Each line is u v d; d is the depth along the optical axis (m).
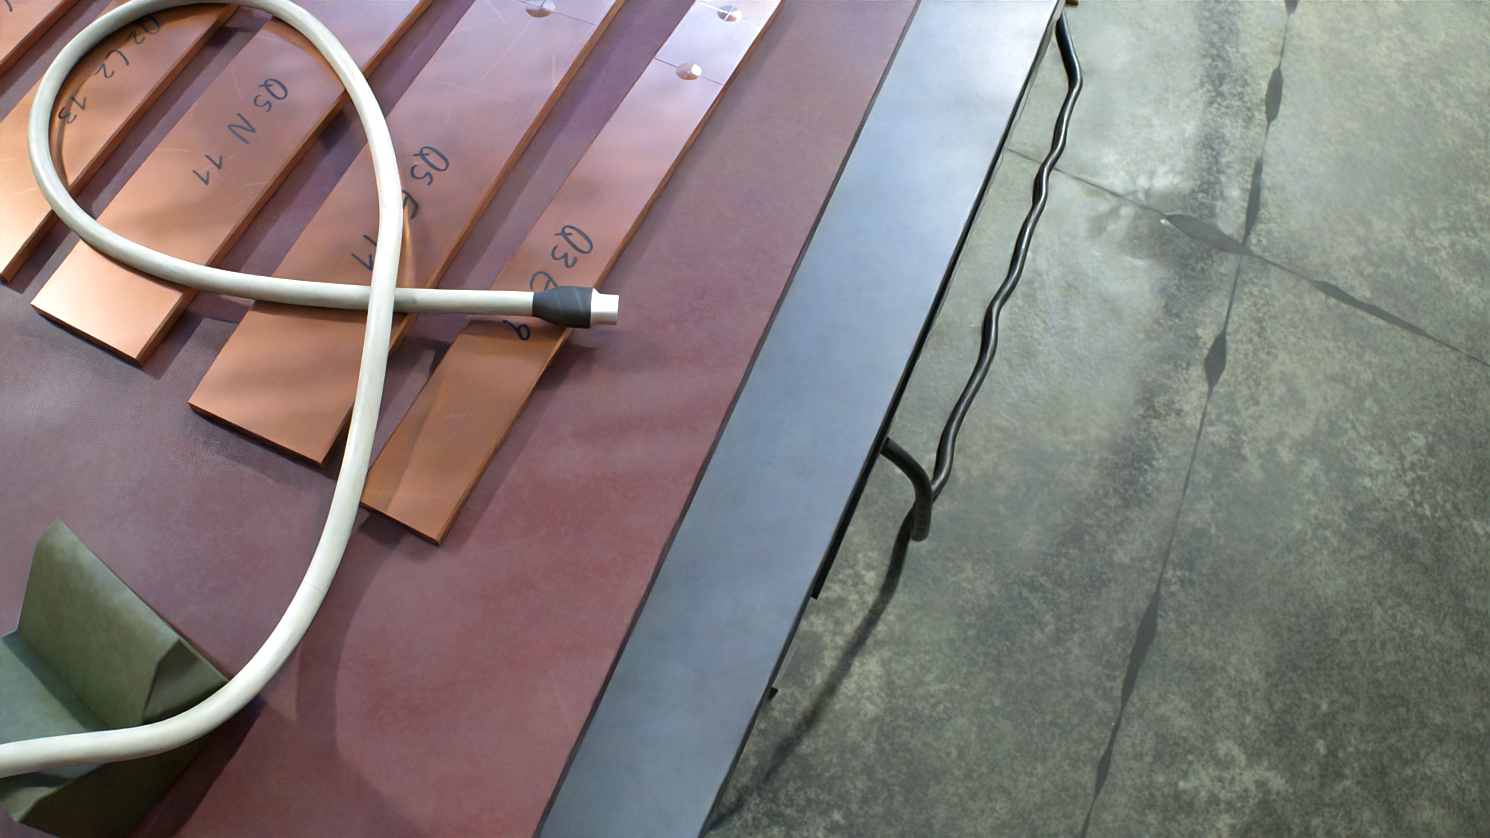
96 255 0.368
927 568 1.332
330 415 0.349
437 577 0.336
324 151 0.404
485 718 0.318
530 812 0.307
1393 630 1.341
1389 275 1.605
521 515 0.347
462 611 0.332
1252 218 1.625
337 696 0.316
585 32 0.431
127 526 0.332
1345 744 1.268
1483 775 1.259
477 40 0.425
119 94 0.402
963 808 1.207
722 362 0.377
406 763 0.310
